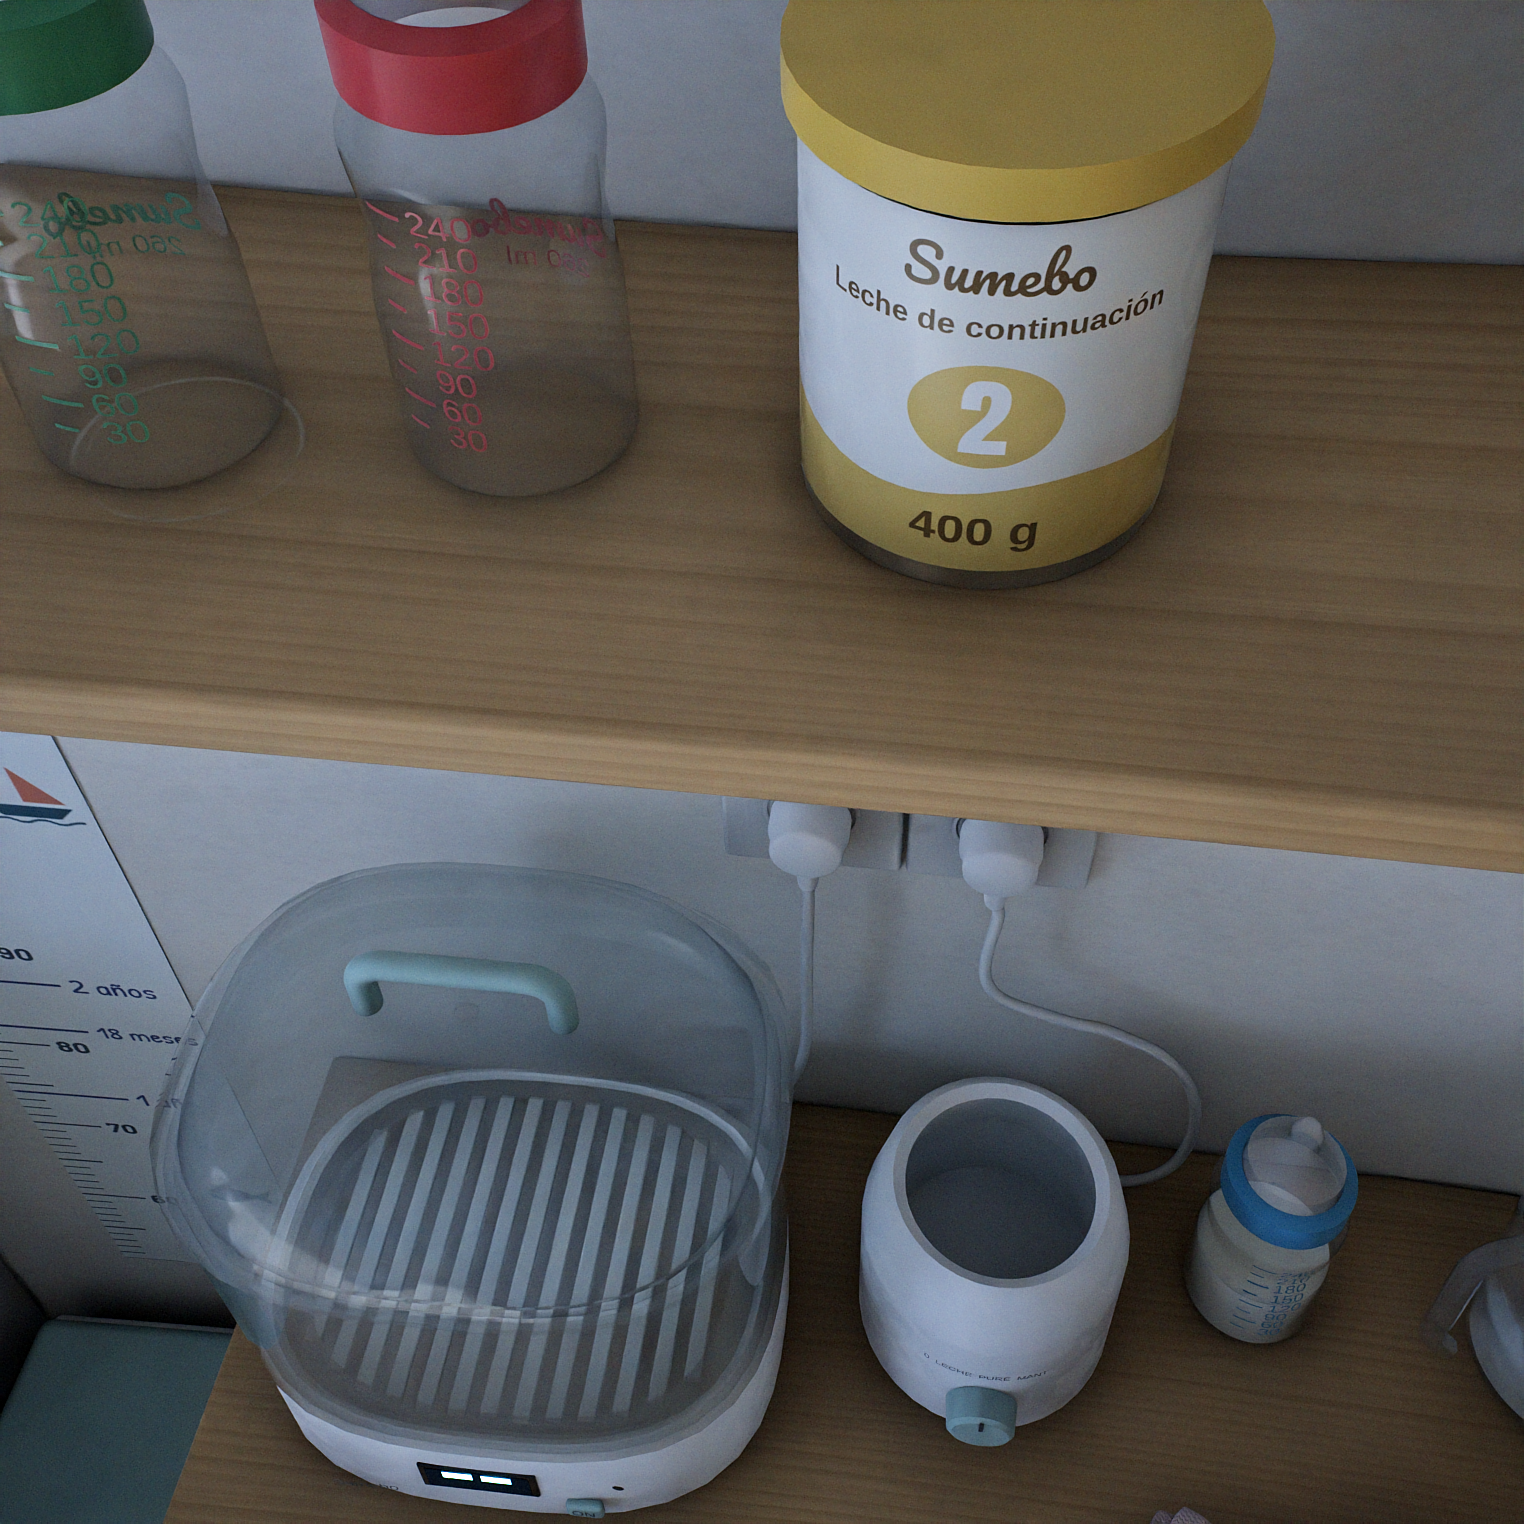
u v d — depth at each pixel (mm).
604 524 476
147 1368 1277
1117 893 818
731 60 529
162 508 481
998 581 454
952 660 441
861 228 392
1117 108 373
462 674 440
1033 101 375
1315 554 464
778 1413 892
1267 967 846
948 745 423
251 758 824
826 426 446
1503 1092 899
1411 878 780
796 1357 909
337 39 395
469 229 416
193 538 473
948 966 883
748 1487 870
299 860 884
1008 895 770
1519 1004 841
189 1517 869
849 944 880
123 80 413
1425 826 412
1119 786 416
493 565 466
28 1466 1239
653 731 427
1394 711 428
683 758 429
